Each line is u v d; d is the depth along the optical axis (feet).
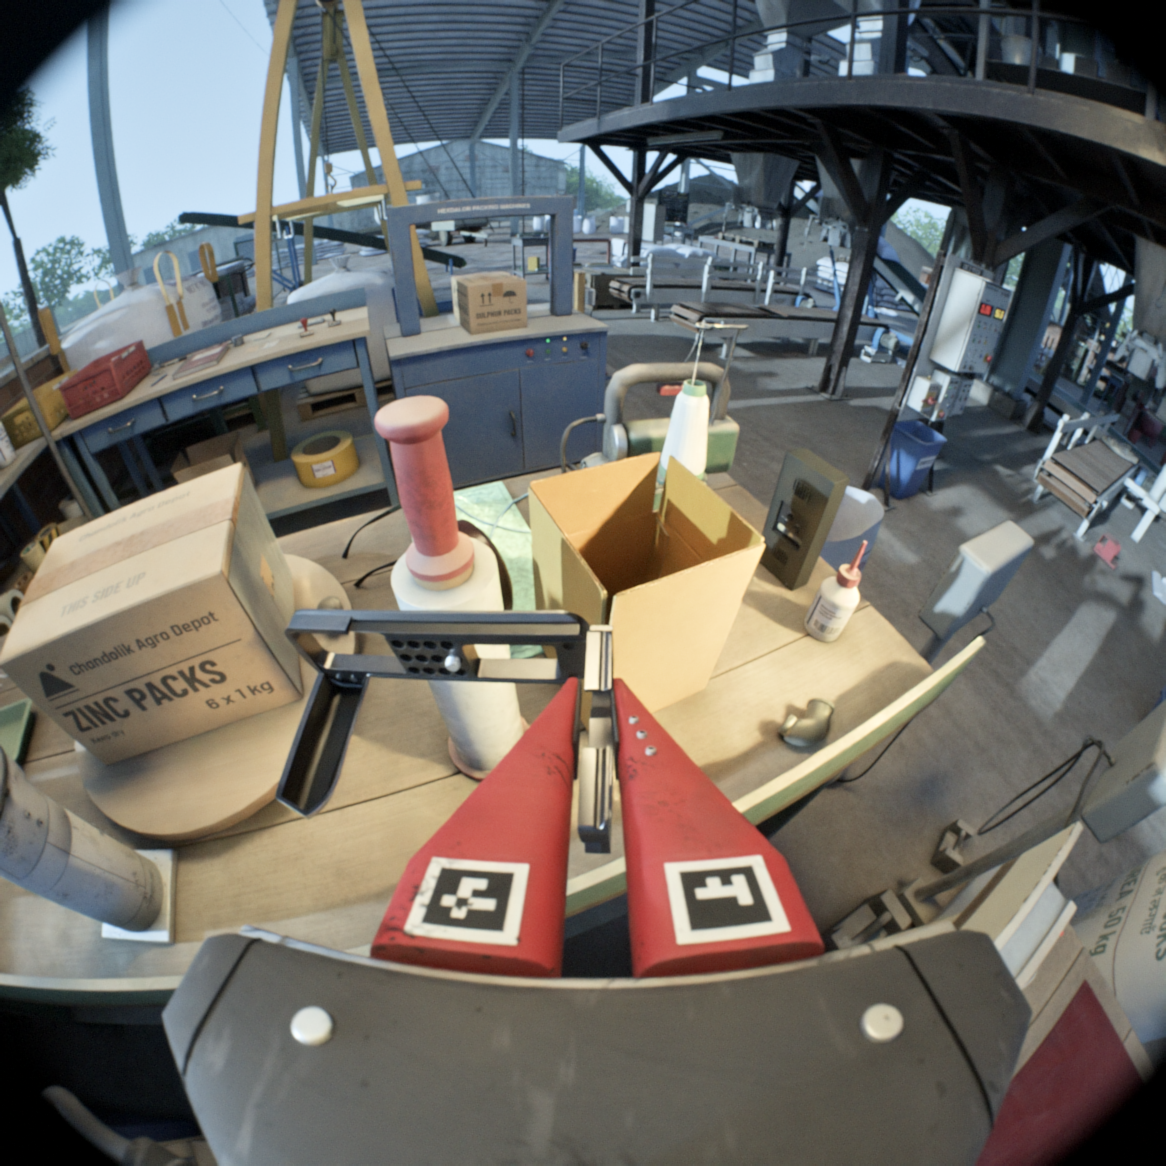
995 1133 0.492
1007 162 5.051
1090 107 1.965
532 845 0.272
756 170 14.179
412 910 0.210
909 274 18.149
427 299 7.411
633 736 0.419
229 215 18.627
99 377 4.018
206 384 4.777
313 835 1.355
